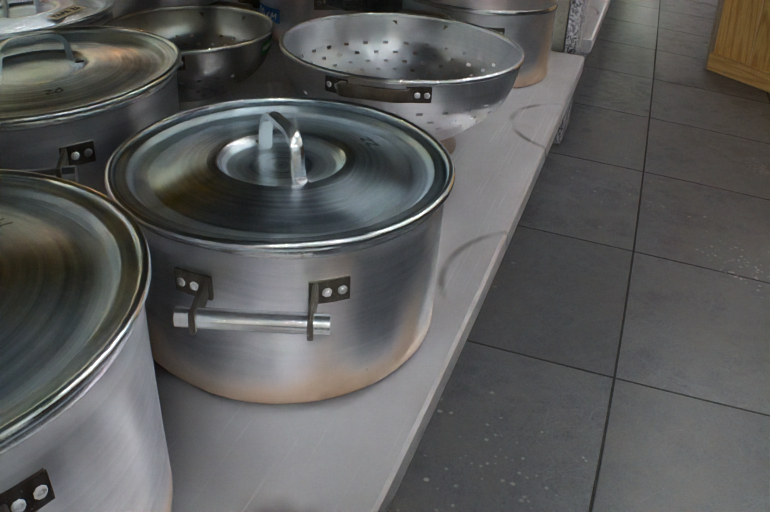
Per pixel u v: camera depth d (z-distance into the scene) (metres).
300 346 0.486
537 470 0.706
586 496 0.679
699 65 1.932
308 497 0.448
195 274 0.461
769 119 1.605
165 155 0.557
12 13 1.002
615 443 0.739
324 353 0.494
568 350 0.867
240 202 0.488
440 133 0.805
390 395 0.529
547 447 0.733
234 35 1.034
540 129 0.970
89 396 0.302
